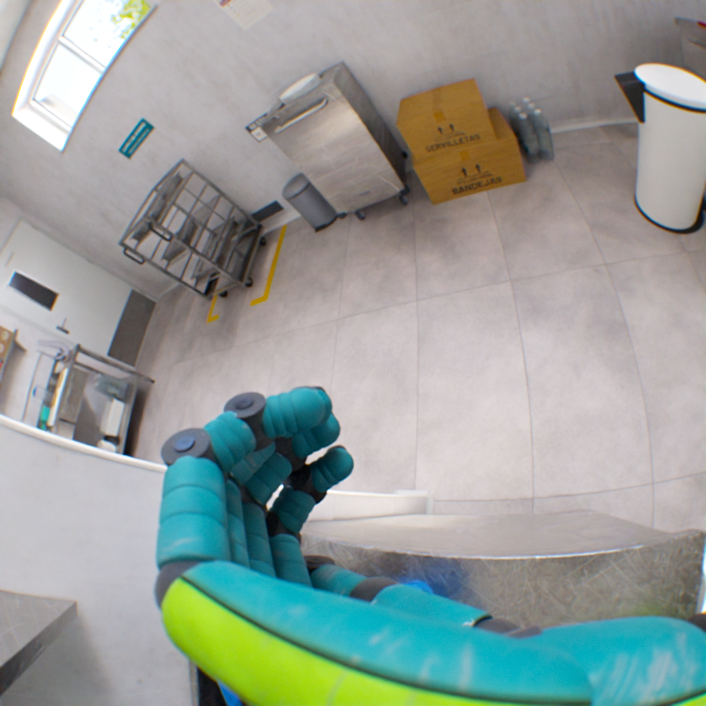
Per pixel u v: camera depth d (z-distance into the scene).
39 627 0.119
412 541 0.392
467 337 1.312
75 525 0.240
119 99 1.279
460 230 1.535
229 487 0.086
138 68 1.109
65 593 0.197
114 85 1.166
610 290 1.022
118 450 2.359
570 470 0.909
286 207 2.357
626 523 0.331
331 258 1.983
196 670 0.272
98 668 0.180
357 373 1.544
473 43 1.045
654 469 0.731
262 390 1.858
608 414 0.897
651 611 0.151
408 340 1.462
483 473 1.075
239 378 2.022
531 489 0.960
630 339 0.925
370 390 1.470
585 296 1.079
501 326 1.245
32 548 0.185
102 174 1.850
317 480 0.124
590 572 0.209
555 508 0.888
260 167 1.988
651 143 0.669
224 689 0.230
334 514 0.651
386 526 0.576
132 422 2.800
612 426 0.874
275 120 1.251
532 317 1.183
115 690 0.179
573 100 1.182
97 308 2.848
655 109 0.528
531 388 1.093
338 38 1.117
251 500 0.105
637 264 0.974
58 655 0.147
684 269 0.833
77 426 2.503
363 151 1.416
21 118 1.071
